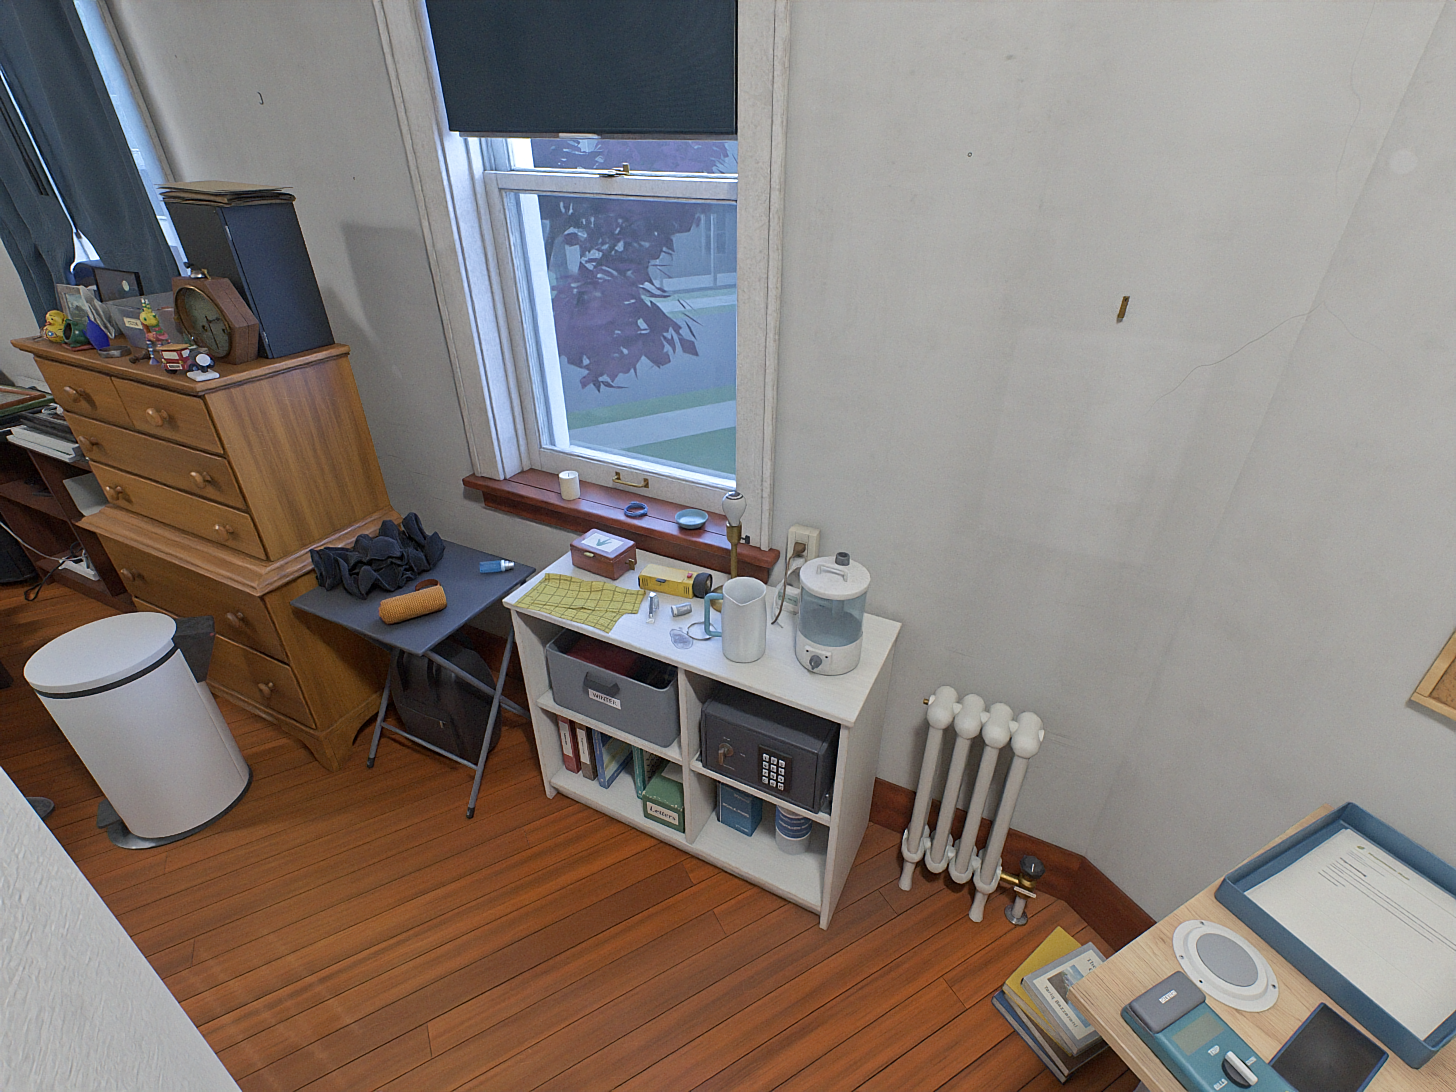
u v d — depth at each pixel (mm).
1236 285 1144
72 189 2419
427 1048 1592
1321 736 1256
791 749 1579
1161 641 1464
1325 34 983
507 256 1911
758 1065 1559
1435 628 1083
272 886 1930
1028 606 1563
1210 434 1254
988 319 1332
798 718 1632
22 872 178
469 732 2145
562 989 1694
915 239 1327
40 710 2517
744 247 1466
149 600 2307
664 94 1430
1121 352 1258
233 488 1838
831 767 1658
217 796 2098
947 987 1699
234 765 2152
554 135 1609
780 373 1580
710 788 1959
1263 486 1234
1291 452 1185
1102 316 1246
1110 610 1483
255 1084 1542
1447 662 1066
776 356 1549
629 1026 1625
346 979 1721
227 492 1862
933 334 1390
